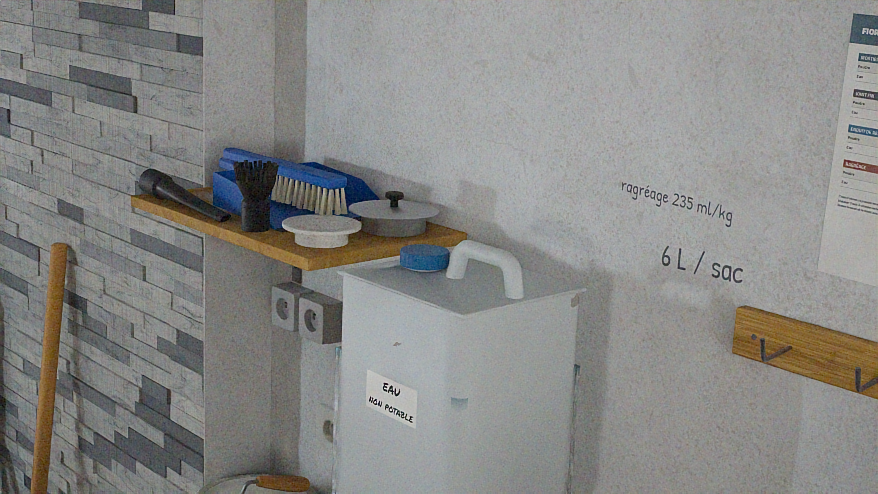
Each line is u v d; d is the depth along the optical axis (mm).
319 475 2263
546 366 1571
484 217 1849
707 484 1602
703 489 1608
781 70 1443
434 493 1531
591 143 1674
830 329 1435
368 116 2023
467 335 1468
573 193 1710
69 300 2617
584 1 1652
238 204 1921
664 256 1606
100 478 2622
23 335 2818
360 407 1623
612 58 1628
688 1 1528
